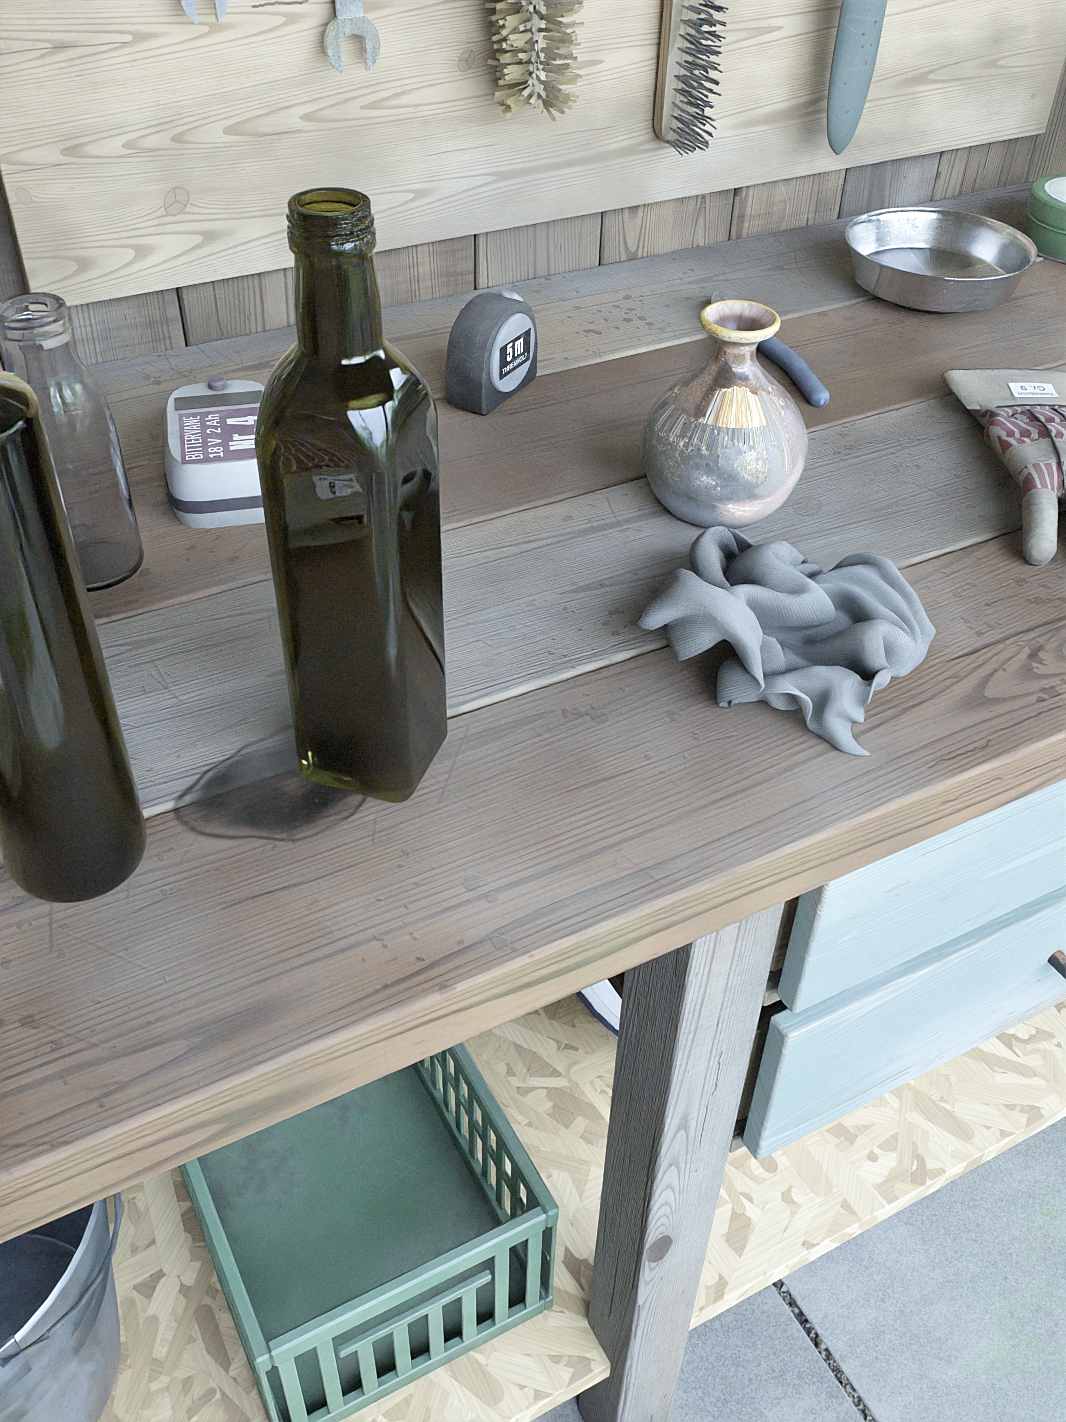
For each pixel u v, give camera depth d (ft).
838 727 2.062
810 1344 4.096
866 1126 4.011
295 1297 3.551
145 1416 3.331
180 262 2.946
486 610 2.341
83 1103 1.567
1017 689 2.205
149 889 1.825
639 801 1.980
